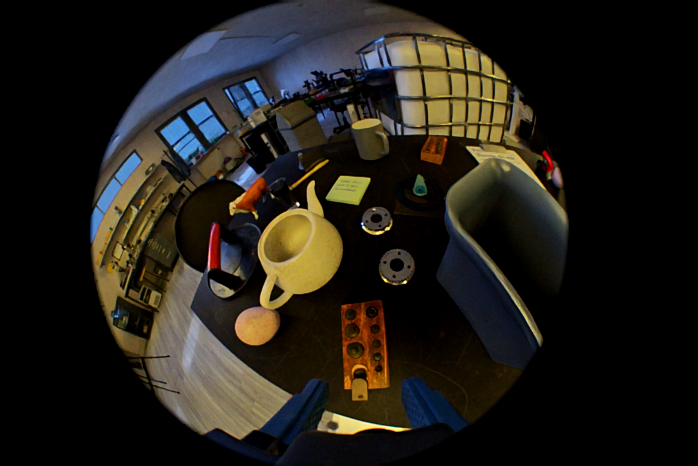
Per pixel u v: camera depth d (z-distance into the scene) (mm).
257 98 3967
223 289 298
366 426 166
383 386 116
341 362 166
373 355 143
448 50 313
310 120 1444
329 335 193
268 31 1148
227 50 1158
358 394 118
